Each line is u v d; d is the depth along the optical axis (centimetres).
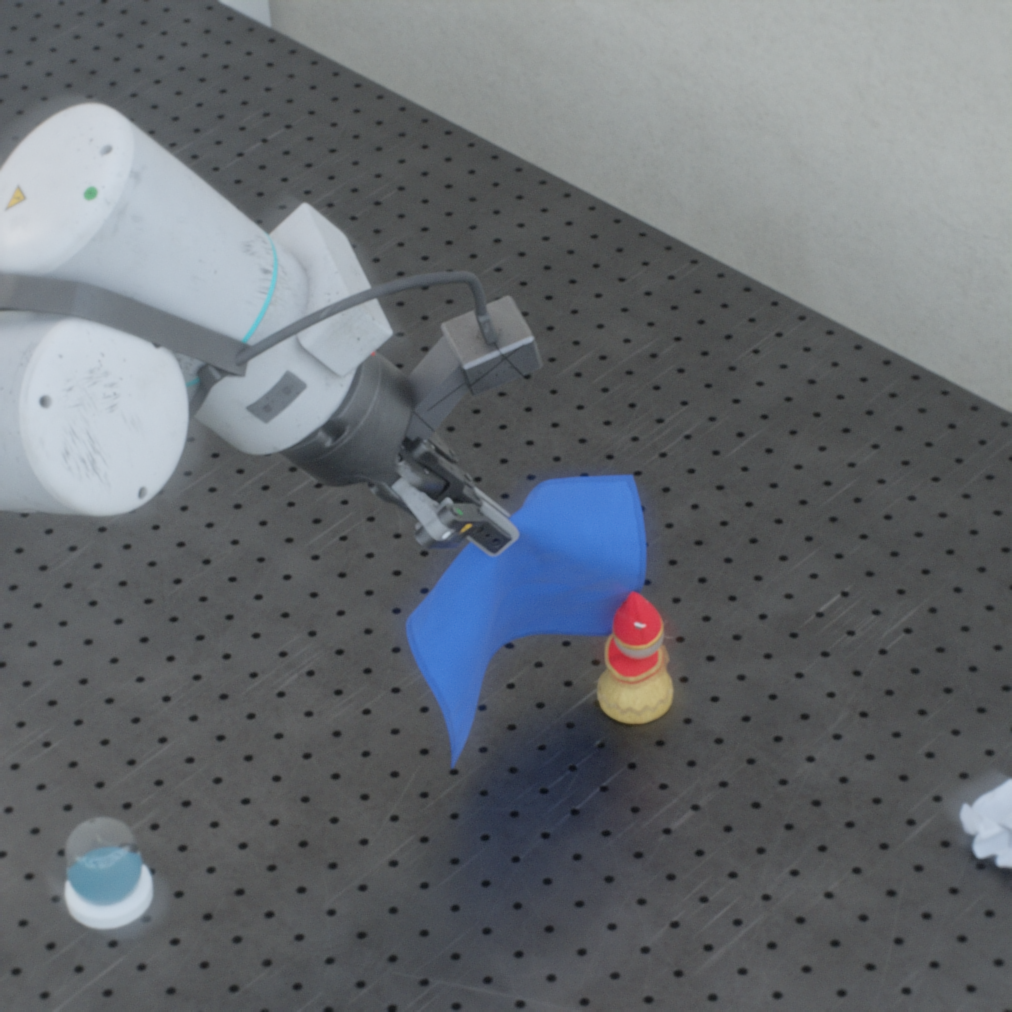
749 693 181.7
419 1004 164.7
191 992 166.1
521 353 159.2
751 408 202.1
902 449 198.2
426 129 229.3
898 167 231.2
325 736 180.6
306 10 279.8
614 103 253.0
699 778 176.5
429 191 223.1
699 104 244.9
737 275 213.4
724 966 165.7
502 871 171.7
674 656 184.4
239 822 175.6
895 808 174.0
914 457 197.5
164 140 229.9
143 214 144.1
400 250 217.7
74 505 142.9
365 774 178.1
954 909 168.0
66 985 166.9
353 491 197.6
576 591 175.9
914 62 224.1
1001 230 226.3
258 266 149.8
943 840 171.9
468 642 170.6
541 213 220.3
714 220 251.1
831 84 232.0
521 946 167.4
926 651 183.7
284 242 156.2
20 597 191.3
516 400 204.0
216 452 201.4
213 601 190.2
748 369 205.3
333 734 181.1
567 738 179.5
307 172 225.7
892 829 172.7
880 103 229.0
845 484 195.8
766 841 172.5
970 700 180.3
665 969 165.7
